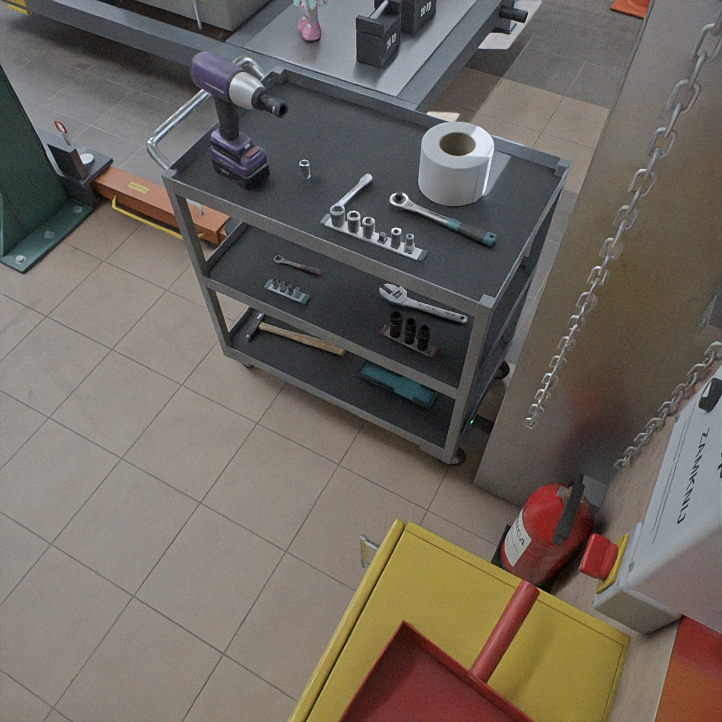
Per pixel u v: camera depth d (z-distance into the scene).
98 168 2.506
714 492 0.439
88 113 2.925
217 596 1.740
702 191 0.854
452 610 0.861
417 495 1.894
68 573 1.779
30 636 1.691
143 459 1.968
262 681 1.624
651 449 1.238
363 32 2.489
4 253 2.410
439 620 0.854
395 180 1.439
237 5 2.691
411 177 1.444
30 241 2.456
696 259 0.938
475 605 0.864
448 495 1.893
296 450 1.979
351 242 1.334
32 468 1.955
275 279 1.673
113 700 1.606
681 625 0.691
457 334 1.605
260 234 1.805
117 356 2.181
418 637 0.799
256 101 1.209
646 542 0.553
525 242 1.329
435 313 1.630
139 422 2.039
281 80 1.639
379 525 1.844
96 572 1.780
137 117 2.907
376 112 1.576
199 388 2.107
